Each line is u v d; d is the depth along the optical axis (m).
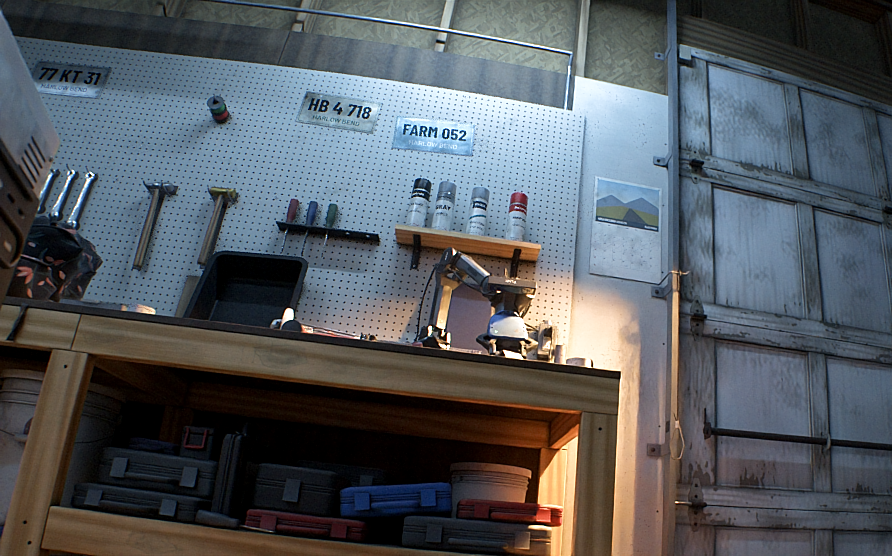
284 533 1.225
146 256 1.812
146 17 2.070
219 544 1.114
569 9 2.705
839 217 2.523
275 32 2.180
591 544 1.291
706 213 2.342
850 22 3.191
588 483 1.326
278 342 1.252
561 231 2.187
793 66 2.775
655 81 2.691
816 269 2.396
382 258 2.010
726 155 2.468
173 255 1.835
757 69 2.650
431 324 1.788
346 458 1.826
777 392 2.209
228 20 2.284
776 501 2.075
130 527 1.079
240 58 2.114
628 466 2.029
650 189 2.356
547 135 2.298
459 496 1.652
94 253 1.422
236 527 1.138
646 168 2.384
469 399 1.321
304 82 2.119
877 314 2.426
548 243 2.161
